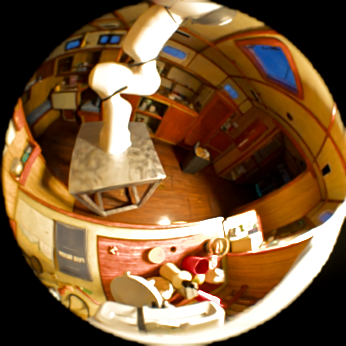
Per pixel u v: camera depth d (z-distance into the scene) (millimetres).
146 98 1371
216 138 1867
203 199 1695
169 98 1251
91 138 377
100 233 238
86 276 98
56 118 796
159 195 1333
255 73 466
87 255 155
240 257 331
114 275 168
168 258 302
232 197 2221
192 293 168
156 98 1139
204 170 2175
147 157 504
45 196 239
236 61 493
